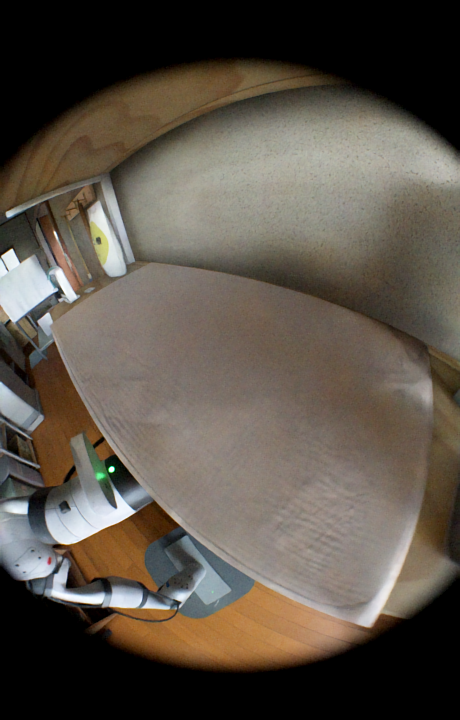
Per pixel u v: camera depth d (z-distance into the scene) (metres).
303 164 0.152
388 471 0.101
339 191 0.156
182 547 0.639
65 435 1.337
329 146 0.119
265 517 0.095
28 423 1.301
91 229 0.322
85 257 0.819
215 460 0.123
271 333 0.205
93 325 0.256
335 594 0.054
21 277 1.344
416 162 0.077
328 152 0.125
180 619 0.488
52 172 0.136
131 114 0.088
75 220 0.601
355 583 0.056
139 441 0.133
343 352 0.180
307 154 0.140
